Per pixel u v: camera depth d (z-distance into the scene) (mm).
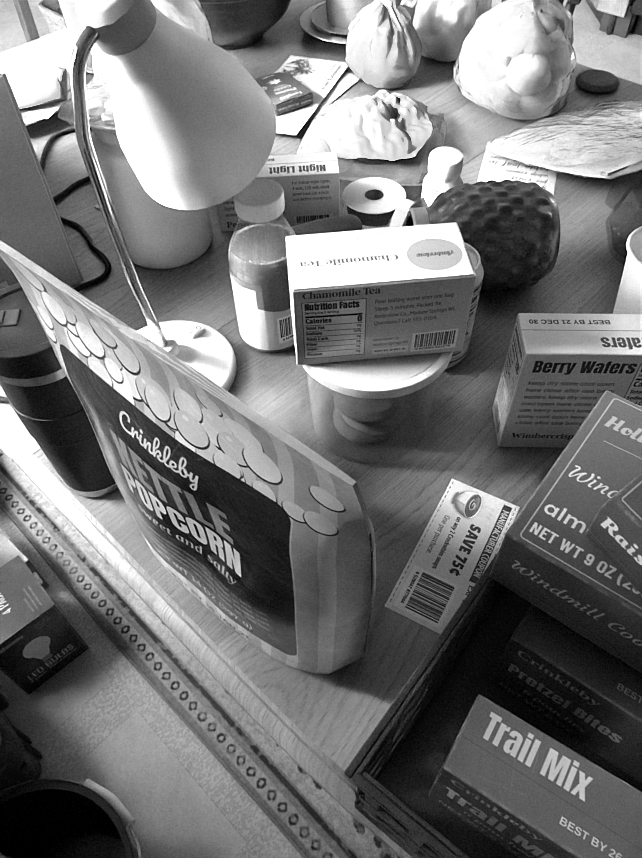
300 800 1142
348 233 527
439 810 453
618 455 425
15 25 3122
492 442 643
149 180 569
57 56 1173
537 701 475
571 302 760
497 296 769
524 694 481
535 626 441
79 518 617
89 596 1377
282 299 659
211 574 461
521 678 467
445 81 1084
